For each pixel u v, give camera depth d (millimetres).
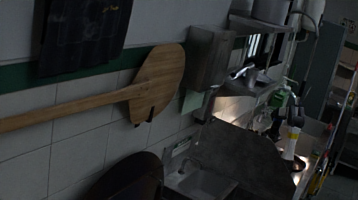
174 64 1540
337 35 3722
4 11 852
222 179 2157
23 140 1052
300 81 4014
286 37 3550
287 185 2033
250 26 2042
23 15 910
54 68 975
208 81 1775
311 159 2676
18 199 1105
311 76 3943
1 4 836
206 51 1683
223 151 2192
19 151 1050
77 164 1327
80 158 1331
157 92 1522
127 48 1357
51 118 1022
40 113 975
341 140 5060
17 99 982
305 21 3610
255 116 3303
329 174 4595
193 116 2075
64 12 930
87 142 1337
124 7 1141
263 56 3269
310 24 3585
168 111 1818
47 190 1222
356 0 4620
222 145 2189
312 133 3641
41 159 1148
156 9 1438
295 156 2623
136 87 1337
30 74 995
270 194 2090
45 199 1226
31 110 1043
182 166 2089
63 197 1314
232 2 2056
